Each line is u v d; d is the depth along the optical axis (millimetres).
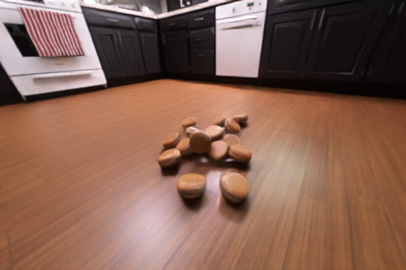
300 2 1285
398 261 292
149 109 1178
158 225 368
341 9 1161
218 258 305
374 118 900
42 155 653
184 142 617
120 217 389
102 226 370
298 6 1297
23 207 424
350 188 450
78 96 1659
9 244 340
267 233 345
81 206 422
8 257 317
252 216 382
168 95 1578
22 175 543
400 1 1008
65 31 1458
